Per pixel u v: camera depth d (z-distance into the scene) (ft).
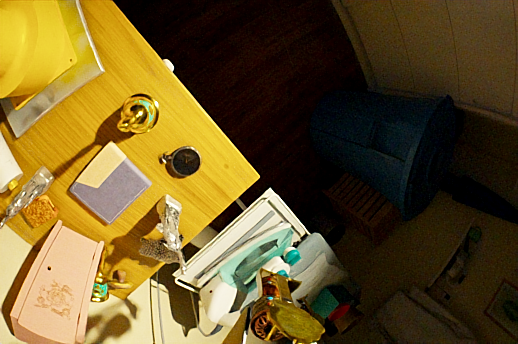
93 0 0.551
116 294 1.187
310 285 2.294
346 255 5.472
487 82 2.052
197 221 1.241
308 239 1.948
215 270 1.522
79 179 0.810
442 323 2.428
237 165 1.207
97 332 0.832
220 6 3.048
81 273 0.725
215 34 3.255
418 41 2.847
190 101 0.964
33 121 0.599
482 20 1.439
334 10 3.871
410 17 2.588
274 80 4.074
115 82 0.772
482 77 2.094
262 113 4.265
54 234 0.749
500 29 1.254
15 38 0.280
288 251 1.440
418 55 3.091
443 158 2.890
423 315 2.798
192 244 3.158
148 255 1.042
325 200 6.127
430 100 2.517
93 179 0.846
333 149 4.206
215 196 1.226
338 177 5.980
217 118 3.930
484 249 2.999
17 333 0.307
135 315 1.226
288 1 3.440
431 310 2.754
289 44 3.865
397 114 2.763
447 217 4.187
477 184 3.649
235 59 3.599
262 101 4.159
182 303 1.836
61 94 0.633
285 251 1.456
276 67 3.974
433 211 4.574
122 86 0.795
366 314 4.025
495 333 1.704
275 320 0.340
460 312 2.606
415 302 3.097
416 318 2.877
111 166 0.869
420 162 2.519
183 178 1.103
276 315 0.367
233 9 3.159
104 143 0.852
